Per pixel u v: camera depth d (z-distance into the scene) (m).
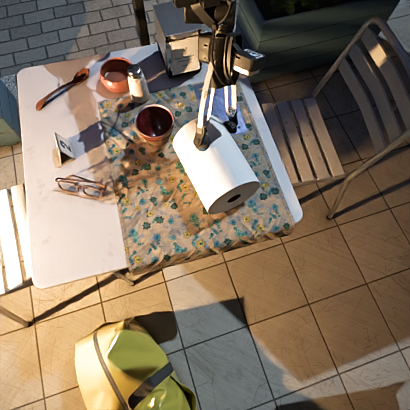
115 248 0.769
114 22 2.069
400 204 1.626
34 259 0.757
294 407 1.291
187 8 0.543
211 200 0.700
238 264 1.501
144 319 1.406
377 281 1.481
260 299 1.444
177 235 0.782
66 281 0.739
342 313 1.427
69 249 0.767
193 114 0.914
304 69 1.895
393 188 1.657
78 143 0.875
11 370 1.326
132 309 1.420
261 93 1.871
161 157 0.861
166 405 1.055
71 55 1.962
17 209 1.131
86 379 1.037
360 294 1.458
